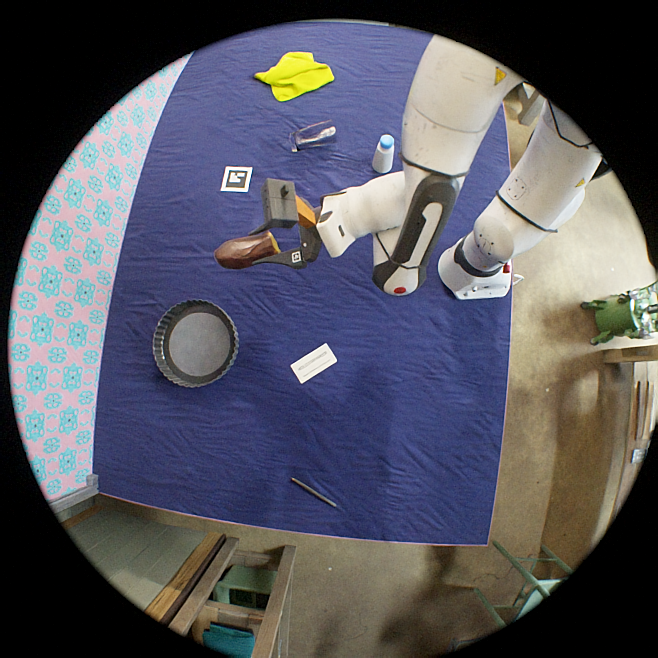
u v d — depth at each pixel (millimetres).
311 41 901
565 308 1628
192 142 867
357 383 802
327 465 786
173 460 790
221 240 838
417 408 796
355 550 1534
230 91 883
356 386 802
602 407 1579
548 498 1542
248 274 829
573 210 460
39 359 594
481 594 1433
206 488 783
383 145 748
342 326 815
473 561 1519
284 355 810
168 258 836
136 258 838
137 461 790
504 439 1574
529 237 444
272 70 844
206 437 795
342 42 899
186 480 785
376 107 870
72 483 703
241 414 799
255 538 1543
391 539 768
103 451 793
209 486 784
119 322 823
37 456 577
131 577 1034
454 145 318
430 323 814
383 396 799
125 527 1409
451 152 326
